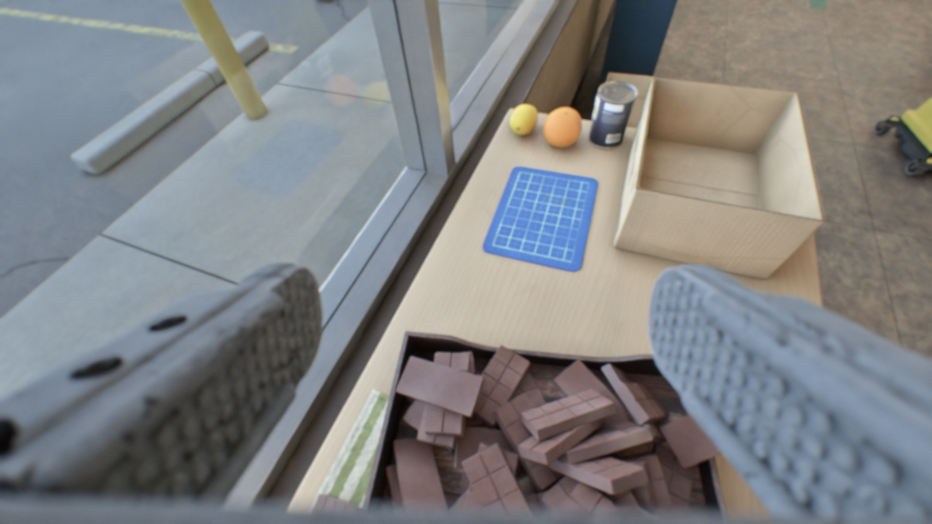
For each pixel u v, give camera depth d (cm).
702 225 58.8
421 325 63.5
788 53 255.1
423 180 92.8
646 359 50.9
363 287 76.1
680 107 77.1
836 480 5.2
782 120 71.0
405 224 85.0
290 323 9.0
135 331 6.3
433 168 92.5
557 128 81.1
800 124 64.1
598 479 37.8
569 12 145.2
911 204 176.0
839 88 229.3
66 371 5.1
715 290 8.0
